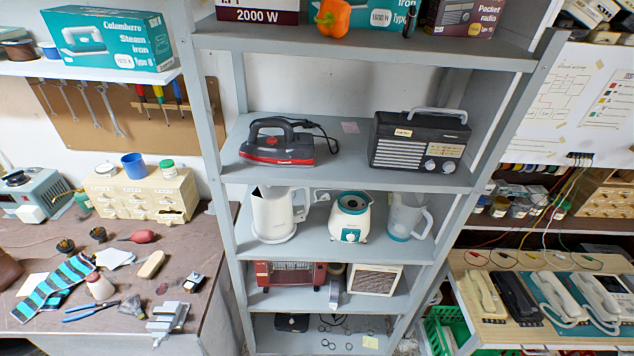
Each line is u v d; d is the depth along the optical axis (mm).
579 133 982
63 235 1211
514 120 706
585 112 932
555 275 1257
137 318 966
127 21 802
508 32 892
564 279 1243
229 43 587
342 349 1642
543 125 959
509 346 1120
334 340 1677
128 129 1200
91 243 1189
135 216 1302
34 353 1626
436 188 845
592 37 810
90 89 1090
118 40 833
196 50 605
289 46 592
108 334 922
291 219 1087
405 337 1833
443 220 1258
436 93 1138
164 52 914
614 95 896
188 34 573
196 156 1307
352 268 1244
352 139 1022
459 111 795
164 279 1086
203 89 654
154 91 1055
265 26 688
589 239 1715
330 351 1629
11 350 1111
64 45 844
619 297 1150
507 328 1055
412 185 837
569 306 1080
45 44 892
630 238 1611
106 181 1199
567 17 823
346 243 1109
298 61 1052
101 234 1158
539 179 1413
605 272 1294
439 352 1557
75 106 1132
